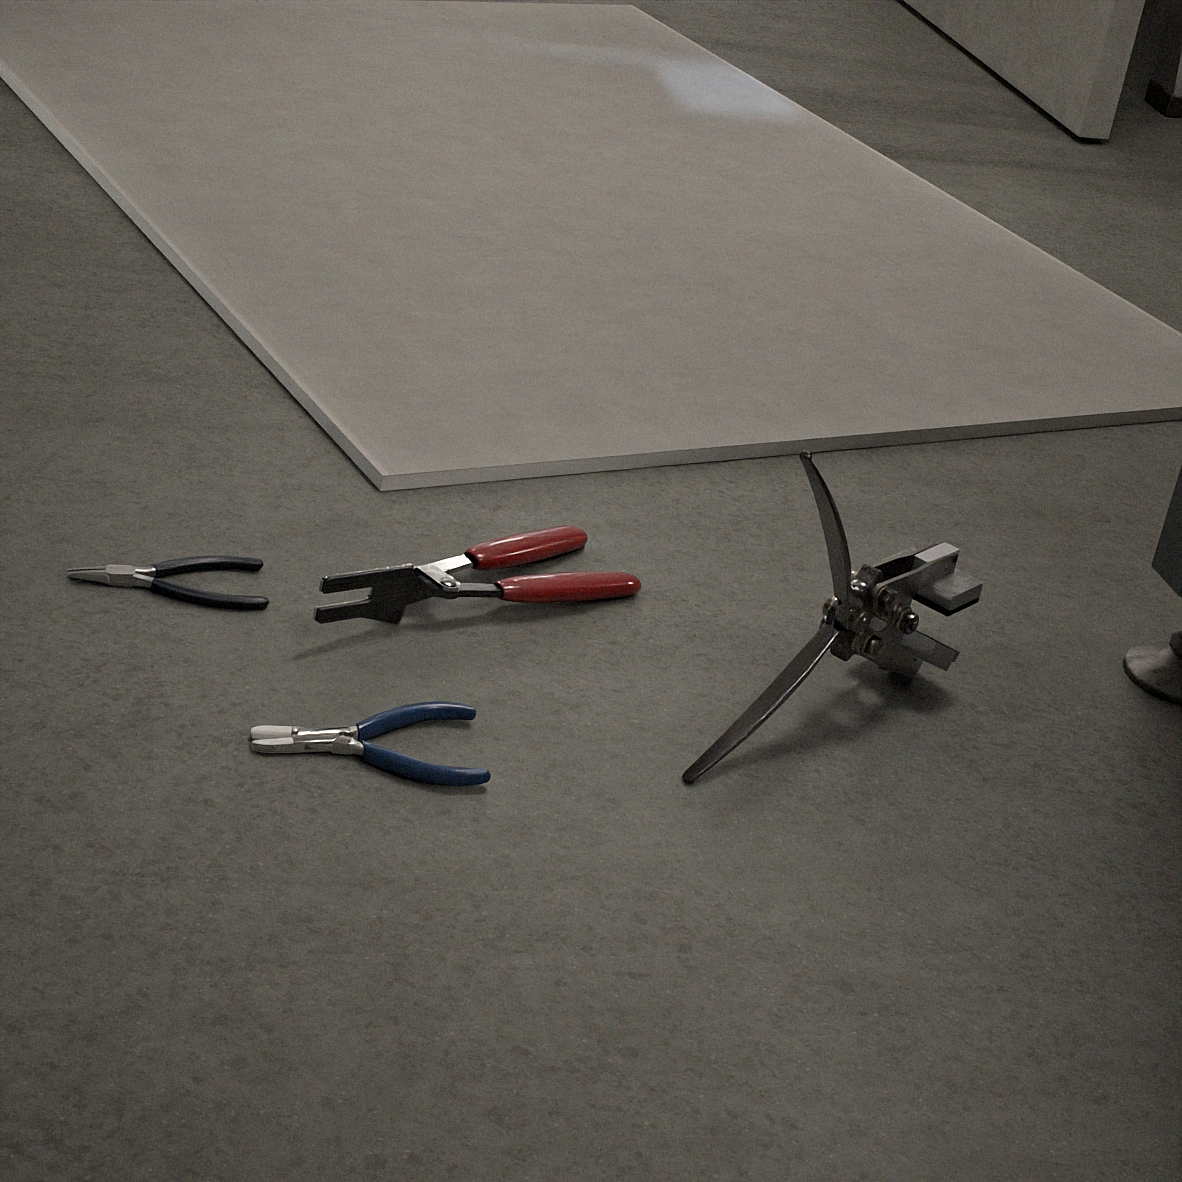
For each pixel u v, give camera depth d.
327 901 1.256
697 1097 1.161
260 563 1.564
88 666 1.428
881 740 1.497
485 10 2.896
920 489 1.853
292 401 1.816
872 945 1.298
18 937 1.189
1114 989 1.296
